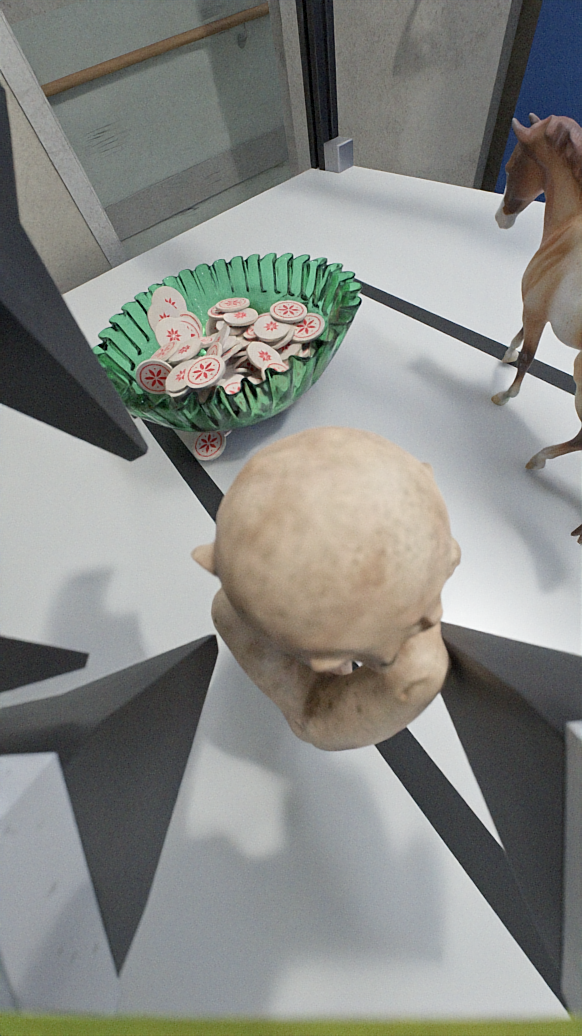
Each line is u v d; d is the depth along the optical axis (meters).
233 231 0.545
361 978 0.139
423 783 0.167
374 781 0.170
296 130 1.318
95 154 1.915
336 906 0.150
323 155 0.597
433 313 0.351
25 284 0.055
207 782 0.182
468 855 0.151
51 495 0.312
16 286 0.054
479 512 0.233
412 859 0.154
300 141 1.333
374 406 0.299
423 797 0.164
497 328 0.323
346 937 0.145
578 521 0.218
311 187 0.584
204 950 0.150
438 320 0.344
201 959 0.149
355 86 1.039
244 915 0.154
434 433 0.273
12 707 0.058
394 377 0.313
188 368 0.250
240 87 2.095
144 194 2.141
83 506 0.299
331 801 0.169
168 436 0.325
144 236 2.291
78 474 0.320
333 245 0.463
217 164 2.263
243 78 2.076
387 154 1.084
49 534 0.289
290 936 0.148
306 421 0.304
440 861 0.152
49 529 0.292
